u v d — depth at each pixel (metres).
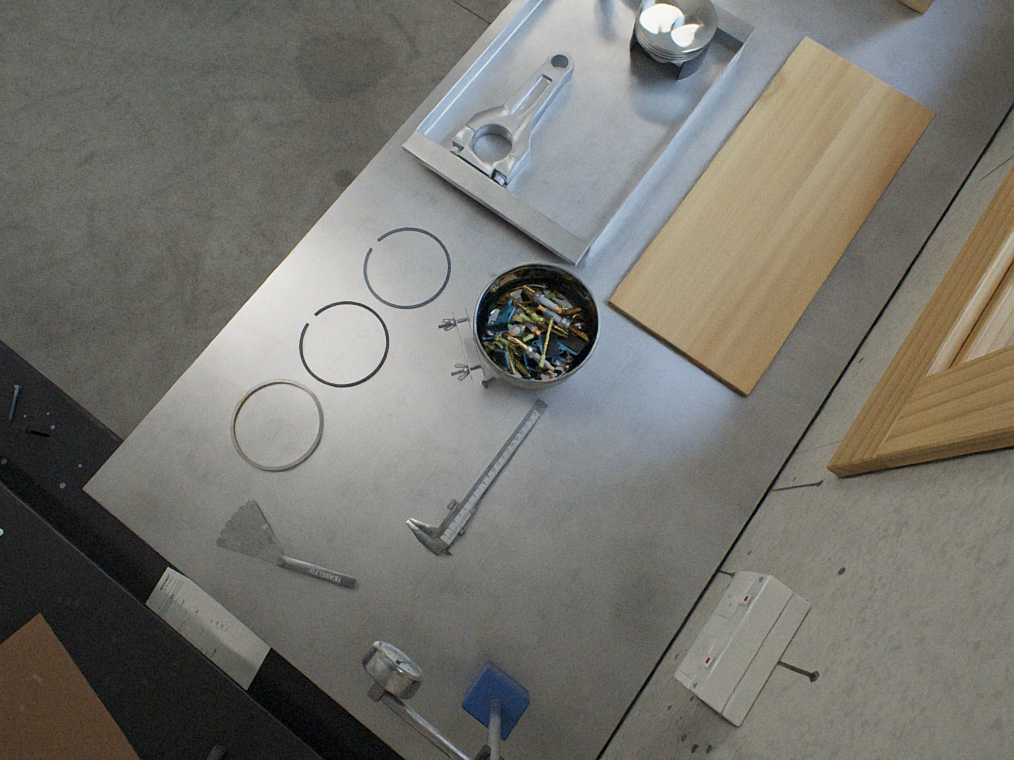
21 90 2.013
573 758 0.754
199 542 0.809
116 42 2.054
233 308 1.851
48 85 2.017
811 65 0.958
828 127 0.934
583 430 0.843
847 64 0.958
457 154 0.912
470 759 0.540
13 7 2.083
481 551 0.808
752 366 0.851
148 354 1.818
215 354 0.865
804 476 0.754
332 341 0.870
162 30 2.065
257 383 0.856
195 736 0.758
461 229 0.908
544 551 0.808
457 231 0.908
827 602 0.522
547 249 0.902
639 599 0.795
